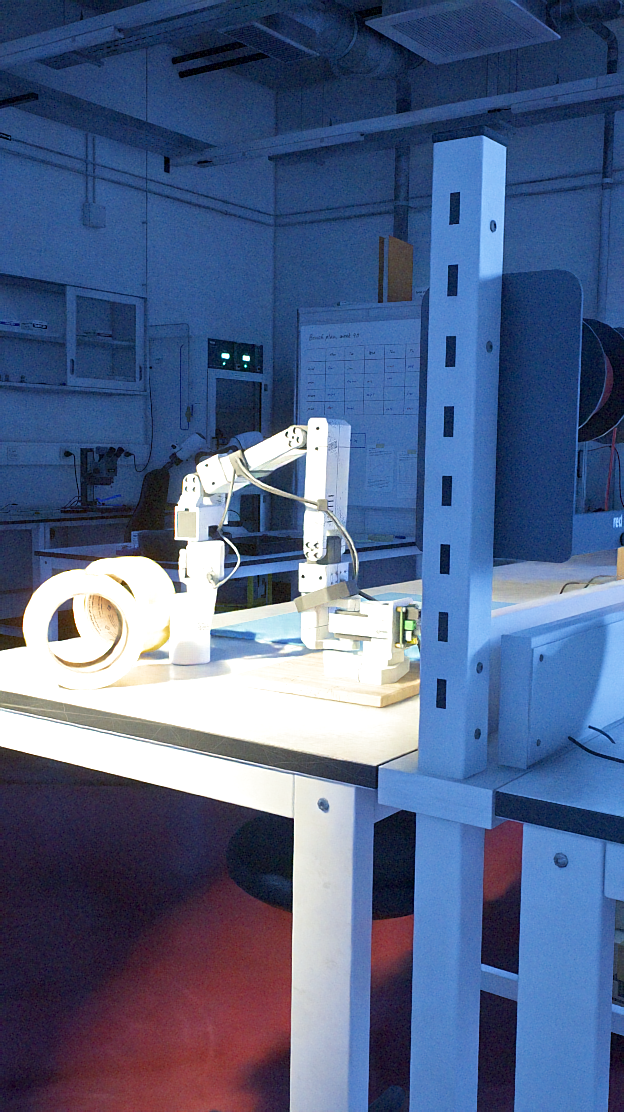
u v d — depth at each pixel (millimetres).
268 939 2651
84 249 7084
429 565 839
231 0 5334
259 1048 2172
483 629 845
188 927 2710
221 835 3353
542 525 830
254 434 6667
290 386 8637
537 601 1063
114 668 1126
